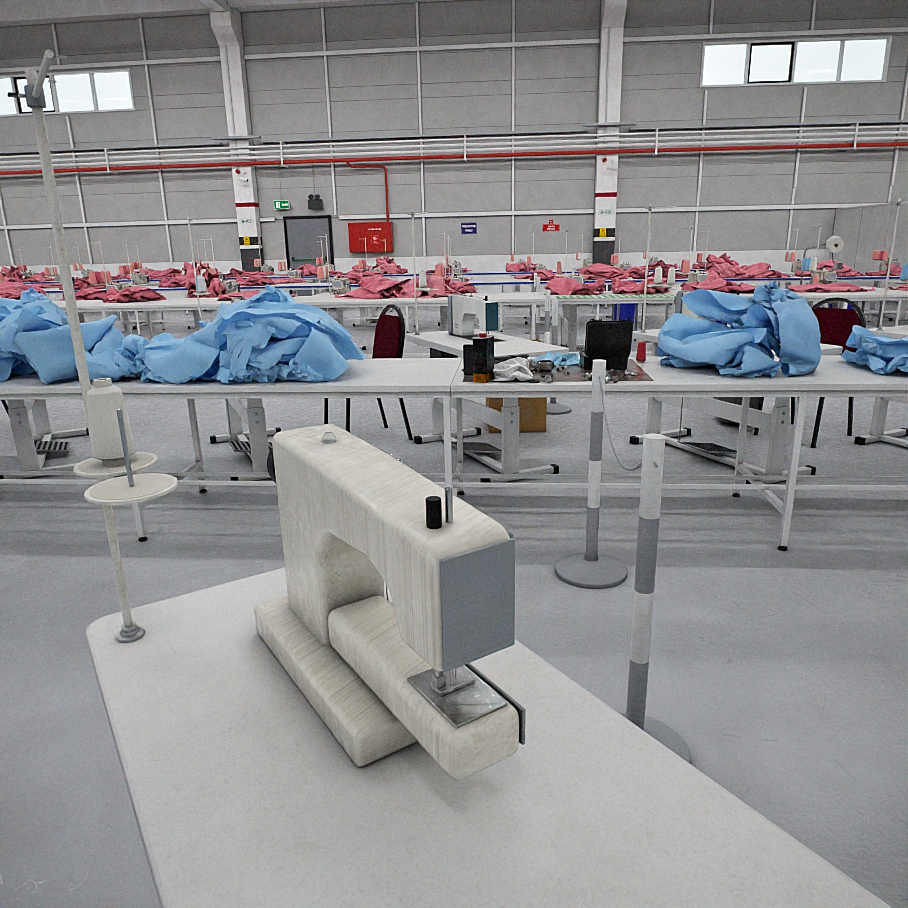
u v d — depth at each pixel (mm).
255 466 4160
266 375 3115
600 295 7195
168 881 663
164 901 642
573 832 710
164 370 3128
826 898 630
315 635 986
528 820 726
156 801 761
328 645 964
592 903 632
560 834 708
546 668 986
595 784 772
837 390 2871
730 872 660
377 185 17381
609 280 10666
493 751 716
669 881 652
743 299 3316
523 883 654
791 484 3005
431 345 4344
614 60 15864
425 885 654
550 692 933
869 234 15127
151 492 807
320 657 936
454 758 696
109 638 1085
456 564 657
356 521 784
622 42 15743
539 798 755
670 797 751
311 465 876
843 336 4711
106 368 3162
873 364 3028
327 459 874
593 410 2714
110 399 885
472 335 4587
